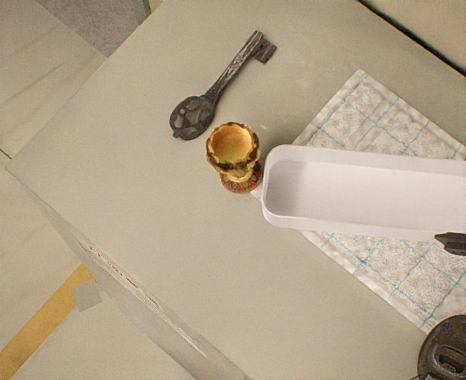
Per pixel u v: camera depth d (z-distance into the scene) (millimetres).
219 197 1009
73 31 2063
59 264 1905
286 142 1025
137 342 1850
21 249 1918
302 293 974
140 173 1021
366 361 950
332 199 992
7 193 1956
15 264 1909
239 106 1040
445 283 965
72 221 1008
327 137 1019
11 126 2002
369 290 972
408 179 995
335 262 982
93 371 1837
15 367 1846
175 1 1083
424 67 1044
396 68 1046
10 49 2057
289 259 985
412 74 1042
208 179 1016
